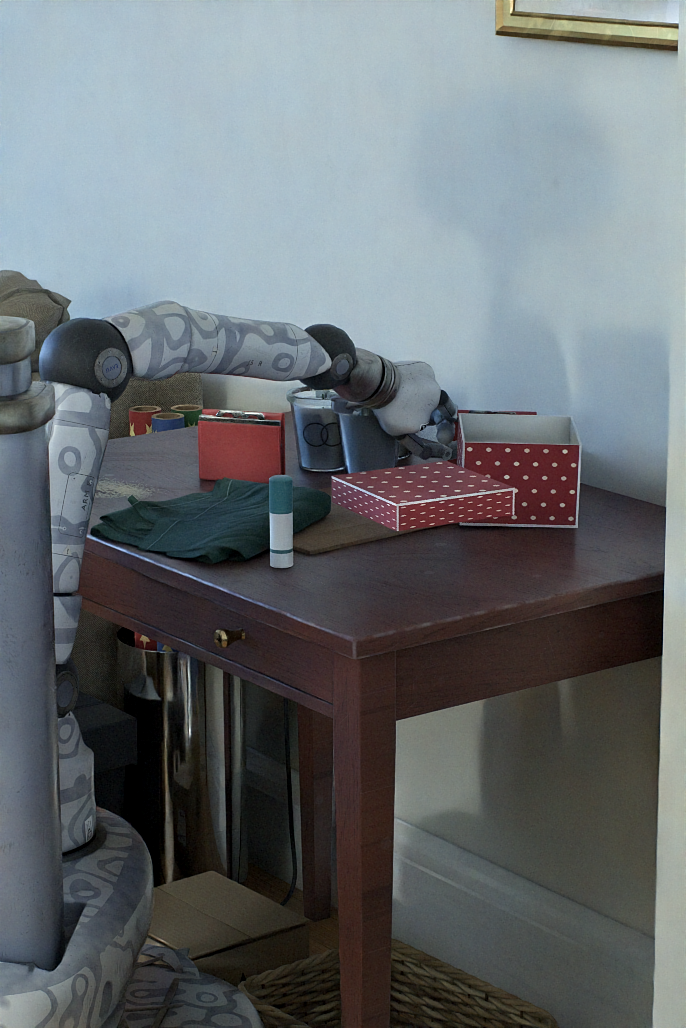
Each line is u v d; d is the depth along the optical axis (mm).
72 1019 2489
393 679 2637
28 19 4117
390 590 2730
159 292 3927
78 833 2740
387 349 3491
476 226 3303
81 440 2707
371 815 2657
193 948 3237
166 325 2767
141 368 2746
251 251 3715
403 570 2804
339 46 3476
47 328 3680
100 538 2939
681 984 2818
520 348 3269
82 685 3741
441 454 3123
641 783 3208
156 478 3212
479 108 3263
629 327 3102
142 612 2940
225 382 3819
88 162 4036
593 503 3081
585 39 3053
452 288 3360
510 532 2955
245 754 3719
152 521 2959
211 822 3673
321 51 3510
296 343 2892
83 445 2709
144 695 3629
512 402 3297
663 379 3068
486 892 3468
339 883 2699
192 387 3753
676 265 2658
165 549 2874
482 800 3472
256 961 3281
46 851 2508
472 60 3260
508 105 3218
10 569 2424
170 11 3789
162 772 3646
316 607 2672
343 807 2670
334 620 2627
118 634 3702
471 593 2718
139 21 3860
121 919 2612
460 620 2641
